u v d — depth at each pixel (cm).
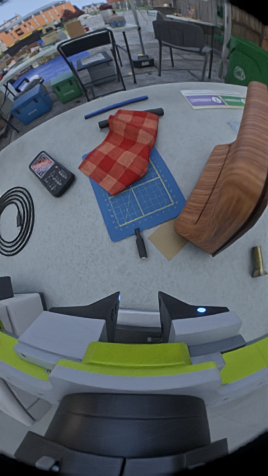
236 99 22.3
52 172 27.3
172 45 68.6
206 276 20.3
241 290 18.4
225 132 22.5
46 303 25.4
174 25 38.0
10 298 19.9
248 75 50.1
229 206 7.0
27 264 27.5
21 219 28.9
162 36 58.3
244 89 22.2
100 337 6.0
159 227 23.1
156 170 24.3
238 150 6.1
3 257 29.5
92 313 8.1
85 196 26.7
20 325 17.3
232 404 12.1
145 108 27.2
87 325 6.7
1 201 31.9
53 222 27.4
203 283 20.2
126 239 23.9
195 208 18.5
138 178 23.6
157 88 27.7
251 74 46.4
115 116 25.5
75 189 27.4
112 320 8.9
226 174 6.7
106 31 45.3
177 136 24.6
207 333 5.4
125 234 23.8
